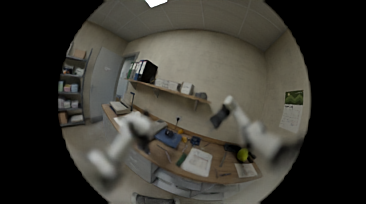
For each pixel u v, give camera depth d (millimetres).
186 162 460
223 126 859
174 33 1037
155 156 440
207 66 909
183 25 884
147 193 309
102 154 78
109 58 1007
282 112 271
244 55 741
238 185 290
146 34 1205
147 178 467
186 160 485
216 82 883
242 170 320
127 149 161
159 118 1069
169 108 1052
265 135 121
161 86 806
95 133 672
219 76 870
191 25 851
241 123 285
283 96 278
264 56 599
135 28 897
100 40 521
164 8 473
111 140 660
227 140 835
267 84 617
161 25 915
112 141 645
